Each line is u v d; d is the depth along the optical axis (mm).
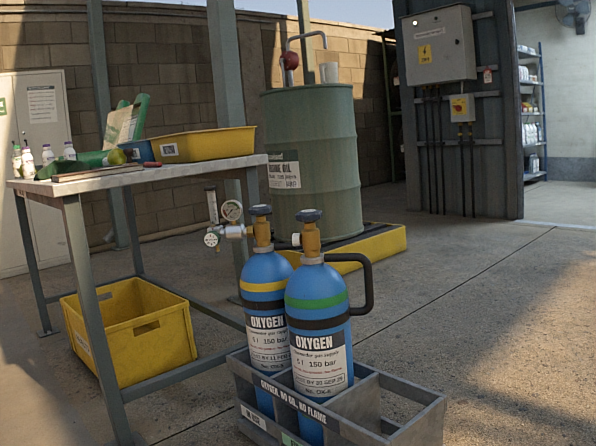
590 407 1088
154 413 1297
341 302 935
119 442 1099
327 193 2568
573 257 2353
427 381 1357
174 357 1563
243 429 1174
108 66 3753
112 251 3591
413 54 3575
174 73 4185
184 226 4406
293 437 990
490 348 1508
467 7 3244
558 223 3127
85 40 3587
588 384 1194
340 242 2578
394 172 6242
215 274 2723
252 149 1302
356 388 956
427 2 3598
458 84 3545
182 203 4373
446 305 1932
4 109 2892
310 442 993
